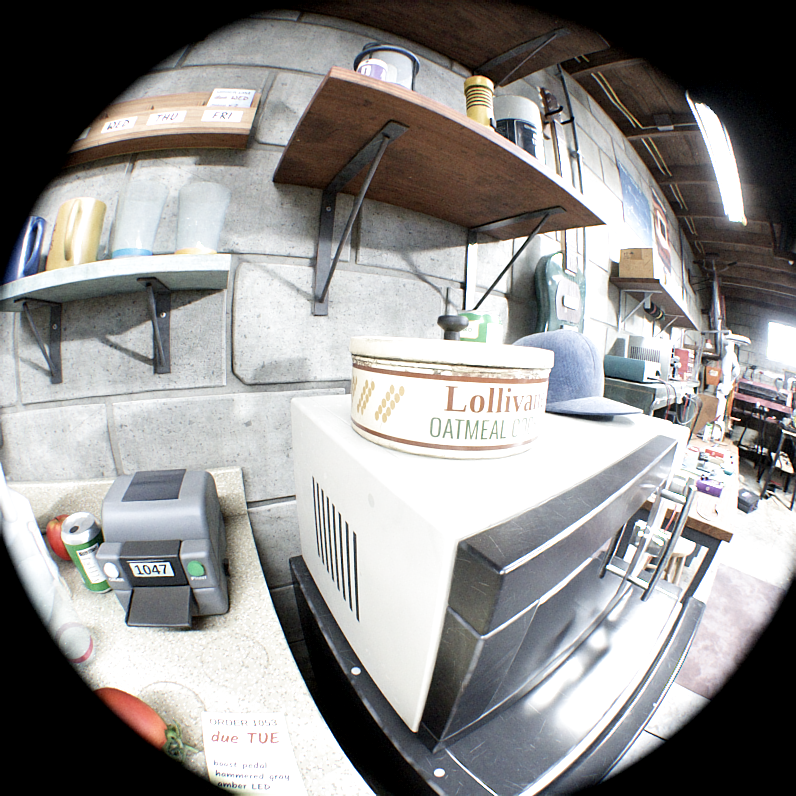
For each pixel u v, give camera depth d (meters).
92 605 0.189
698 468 1.022
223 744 0.113
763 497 1.852
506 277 0.700
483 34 0.351
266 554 0.525
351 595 0.265
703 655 0.649
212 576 0.246
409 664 0.179
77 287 0.207
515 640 0.141
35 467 0.254
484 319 0.376
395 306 0.565
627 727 0.148
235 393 0.453
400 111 0.237
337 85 0.188
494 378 0.206
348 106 0.225
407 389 0.215
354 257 0.507
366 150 0.316
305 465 0.354
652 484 0.236
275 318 0.458
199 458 0.434
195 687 0.162
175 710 0.126
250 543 0.402
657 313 1.040
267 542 0.522
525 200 0.431
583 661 0.266
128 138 0.205
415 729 0.188
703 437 1.462
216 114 0.270
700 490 0.829
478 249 0.639
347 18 0.306
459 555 0.130
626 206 1.040
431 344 0.201
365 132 0.279
